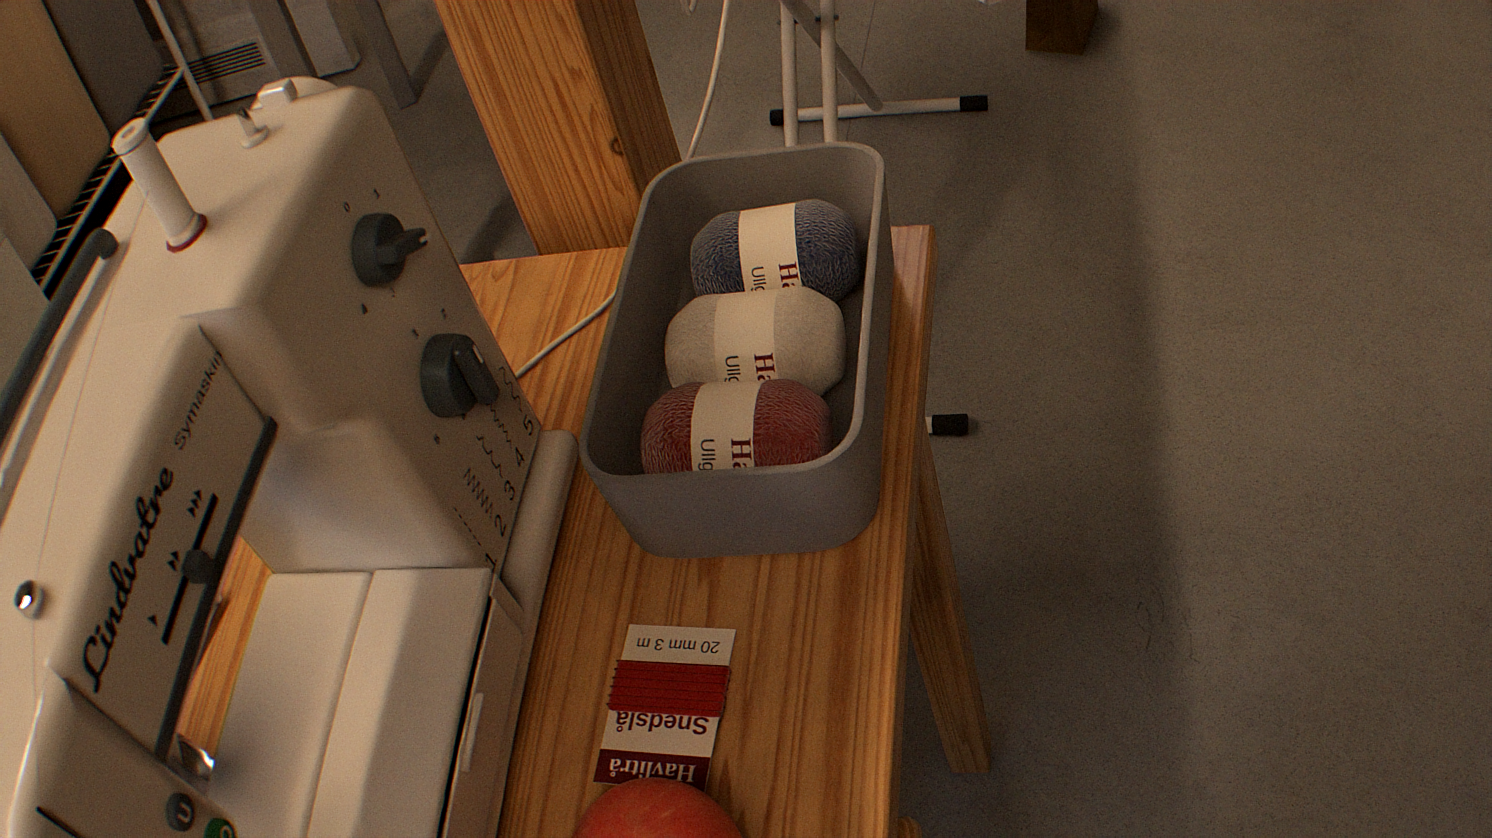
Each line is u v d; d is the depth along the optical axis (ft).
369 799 1.648
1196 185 6.238
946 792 4.499
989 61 6.905
